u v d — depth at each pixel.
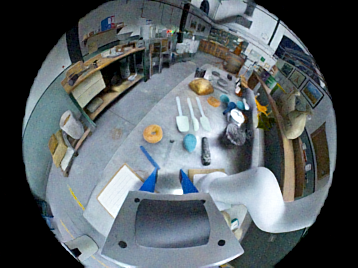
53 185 0.552
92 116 1.187
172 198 0.094
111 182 0.305
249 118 0.605
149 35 1.089
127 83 1.633
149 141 0.396
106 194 0.278
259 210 0.098
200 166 0.399
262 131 1.909
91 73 0.694
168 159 0.393
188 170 0.374
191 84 0.580
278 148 1.259
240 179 0.154
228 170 0.408
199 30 3.042
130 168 0.348
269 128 0.357
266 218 0.085
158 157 0.390
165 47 1.723
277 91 0.301
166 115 0.488
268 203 0.090
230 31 3.120
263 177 0.110
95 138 1.230
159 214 0.051
